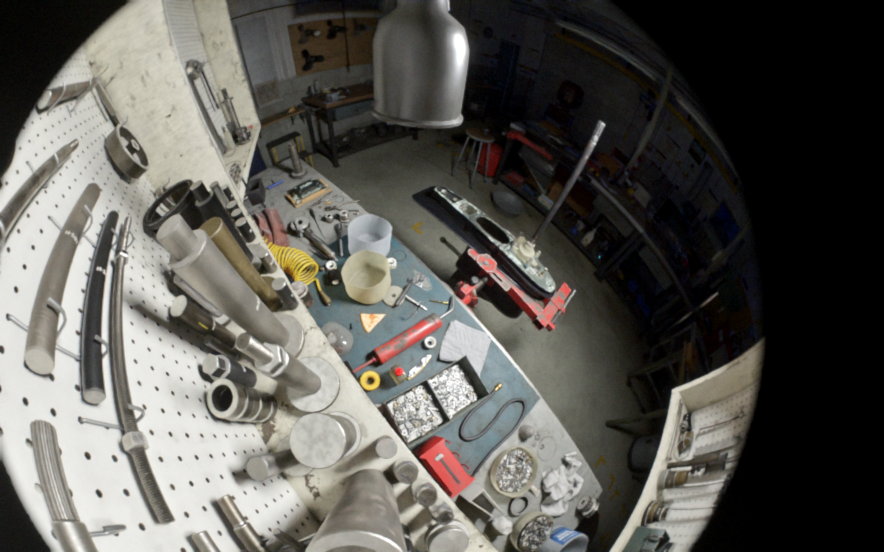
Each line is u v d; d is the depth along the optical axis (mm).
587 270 2010
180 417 187
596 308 1813
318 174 1284
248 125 879
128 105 176
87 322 94
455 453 609
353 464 319
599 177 1437
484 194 2480
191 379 252
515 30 1905
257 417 298
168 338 246
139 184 298
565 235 2224
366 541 107
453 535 234
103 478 58
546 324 804
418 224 2262
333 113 2149
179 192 331
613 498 987
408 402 676
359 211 1119
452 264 2052
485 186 2553
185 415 198
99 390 82
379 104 205
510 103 3952
